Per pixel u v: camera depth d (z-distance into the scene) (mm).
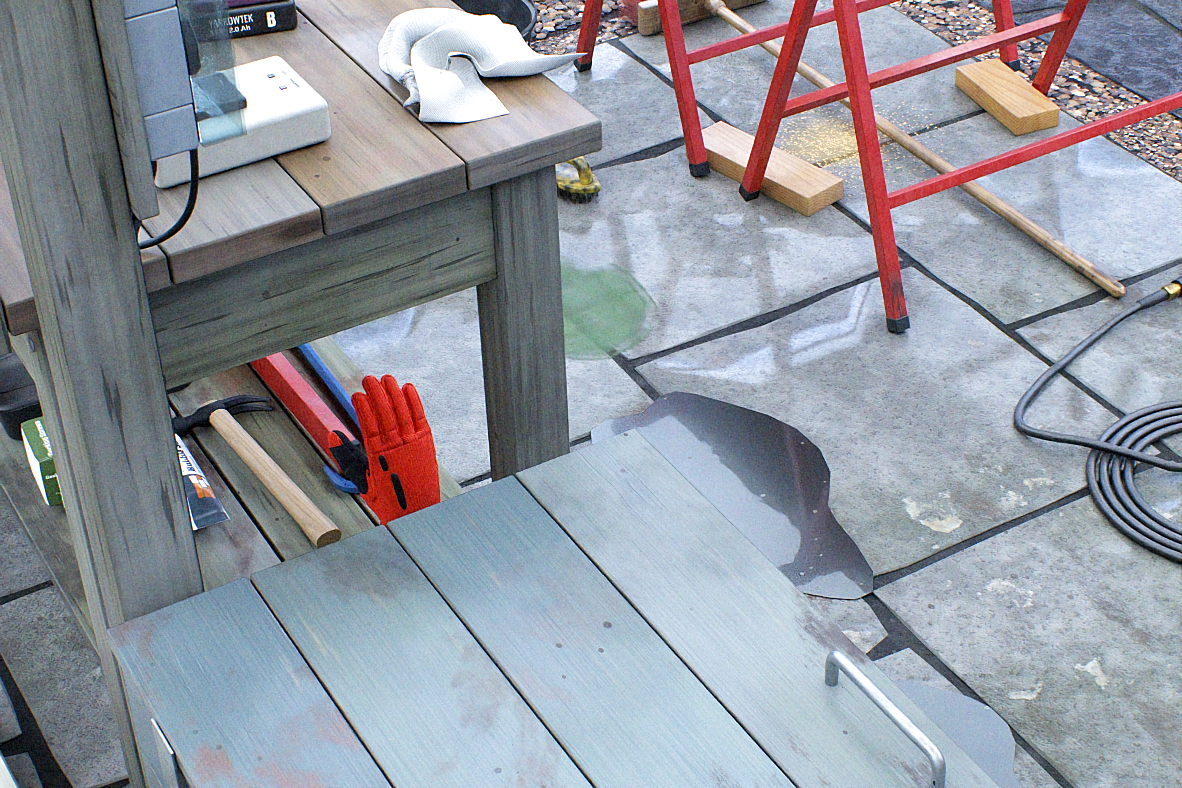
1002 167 3299
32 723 2645
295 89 2070
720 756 1764
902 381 3172
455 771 1761
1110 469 2982
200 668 1873
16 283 1887
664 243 3514
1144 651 2677
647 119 3867
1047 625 2724
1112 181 3627
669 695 1825
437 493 2488
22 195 1714
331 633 1905
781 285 3399
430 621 1914
